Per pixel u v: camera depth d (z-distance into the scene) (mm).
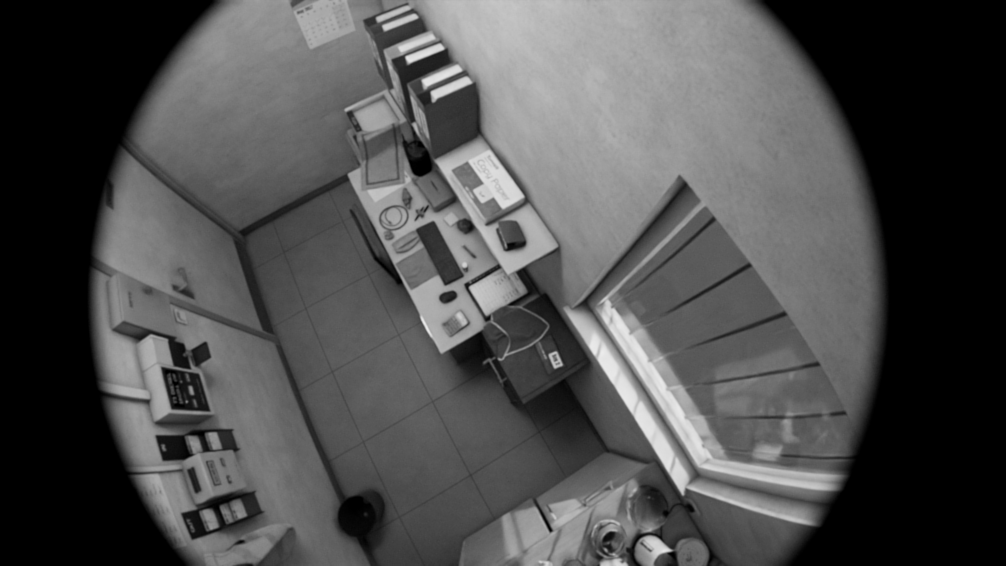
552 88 1010
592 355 1842
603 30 721
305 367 2742
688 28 546
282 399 2393
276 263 3014
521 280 2174
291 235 3097
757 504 1084
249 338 2370
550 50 921
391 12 1570
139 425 1142
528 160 1399
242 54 1850
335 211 3169
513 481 2500
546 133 1173
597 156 989
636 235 1075
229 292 2404
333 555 1933
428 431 2604
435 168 2428
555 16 828
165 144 1991
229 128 2202
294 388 2634
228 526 1279
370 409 2649
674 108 672
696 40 547
